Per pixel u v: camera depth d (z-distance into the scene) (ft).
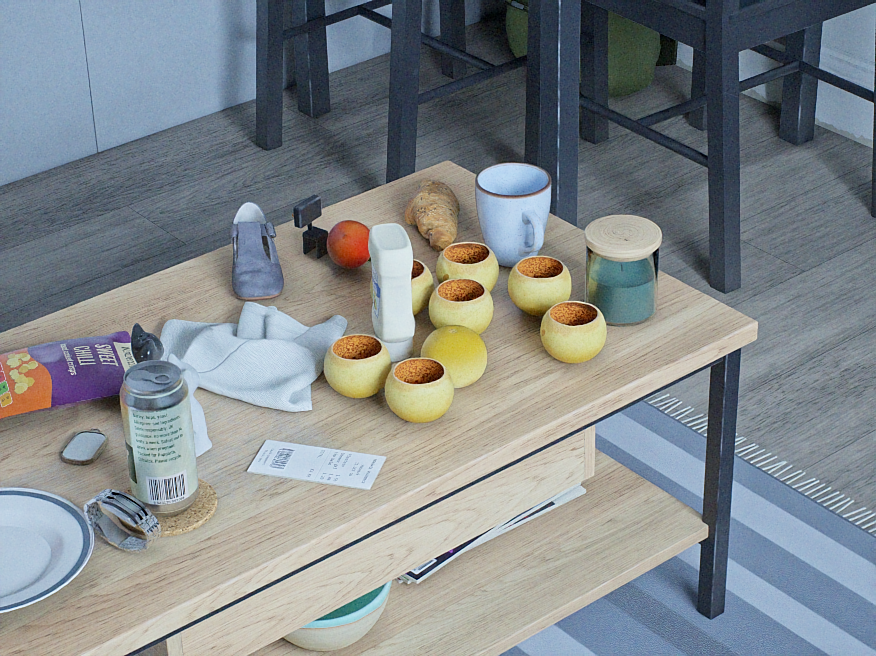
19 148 11.715
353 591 6.835
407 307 7.219
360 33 13.023
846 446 9.289
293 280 7.891
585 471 7.395
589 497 8.198
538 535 7.990
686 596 8.361
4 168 11.703
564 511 8.121
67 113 11.832
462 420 7.029
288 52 12.706
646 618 8.247
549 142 10.650
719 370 7.635
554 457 7.247
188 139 12.207
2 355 7.287
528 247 7.788
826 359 9.928
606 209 11.314
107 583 6.301
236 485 6.731
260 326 7.485
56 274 10.834
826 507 8.864
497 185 7.974
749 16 9.911
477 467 6.839
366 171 11.786
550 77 10.455
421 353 7.212
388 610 7.616
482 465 6.852
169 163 11.936
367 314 7.657
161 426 6.348
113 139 12.113
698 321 7.556
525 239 7.825
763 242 10.948
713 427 7.780
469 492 7.020
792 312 10.316
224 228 11.231
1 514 6.556
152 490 6.471
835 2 10.323
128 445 6.436
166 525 6.518
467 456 6.843
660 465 9.162
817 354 9.969
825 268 10.692
